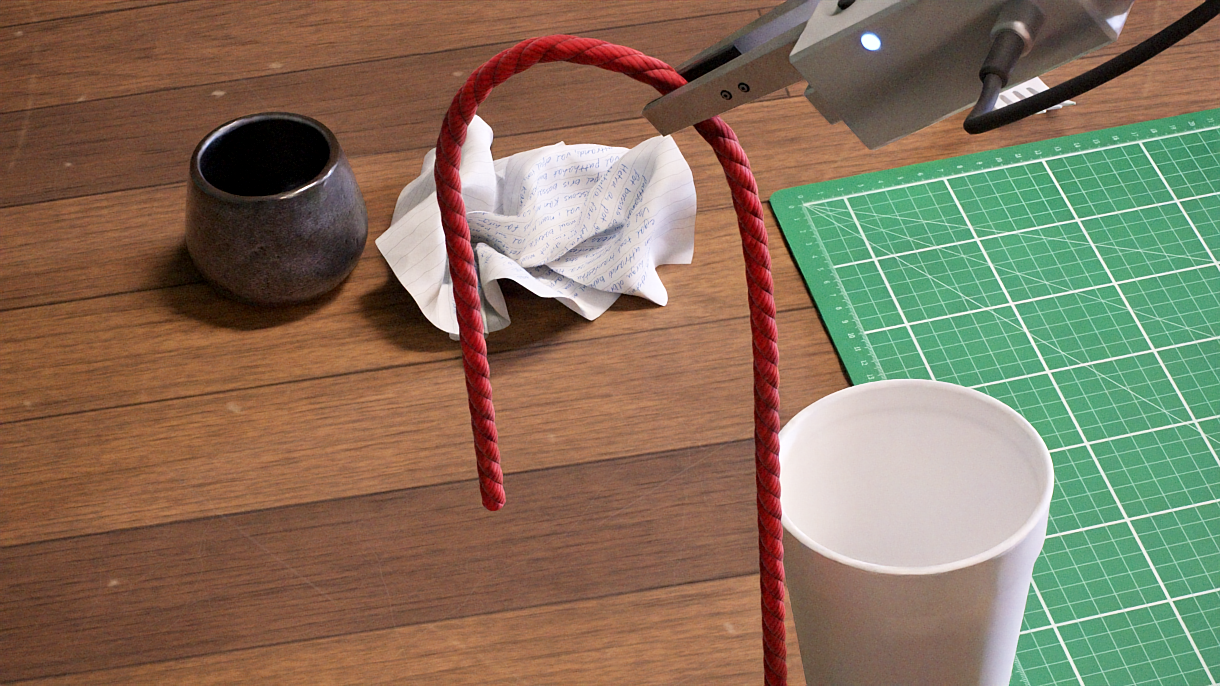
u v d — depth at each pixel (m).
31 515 1.285
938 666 1.057
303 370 1.349
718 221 1.415
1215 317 1.333
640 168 1.377
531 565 1.243
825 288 1.366
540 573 1.239
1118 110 1.464
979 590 1.029
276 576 1.247
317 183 1.346
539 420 1.313
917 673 1.059
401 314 1.376
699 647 1.201
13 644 1.225
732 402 1.314
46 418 1.335
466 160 1.370
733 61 0.852
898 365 1.321
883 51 0.765
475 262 1.374
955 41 0.753
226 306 1.388
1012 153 1.436
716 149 0.886
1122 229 1.386
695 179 1.441
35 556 1.265
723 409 1.311
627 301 1.373
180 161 1.480
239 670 1.206
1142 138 1.440
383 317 1.375
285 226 1.345
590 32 1.544
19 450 1.319
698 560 1.239
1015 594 1.053
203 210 1.353
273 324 1.376
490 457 1.001
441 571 1.244
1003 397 1.301
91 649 1.220
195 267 1.413
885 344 1.333
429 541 1.258
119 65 1.549
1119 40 1.510
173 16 1.582
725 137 0.884
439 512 1.271
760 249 0.907
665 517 1.260
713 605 1.218
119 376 1.354
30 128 1.510
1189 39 1.508
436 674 1.198
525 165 1.385
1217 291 1.347
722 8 1.554
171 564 1.257
